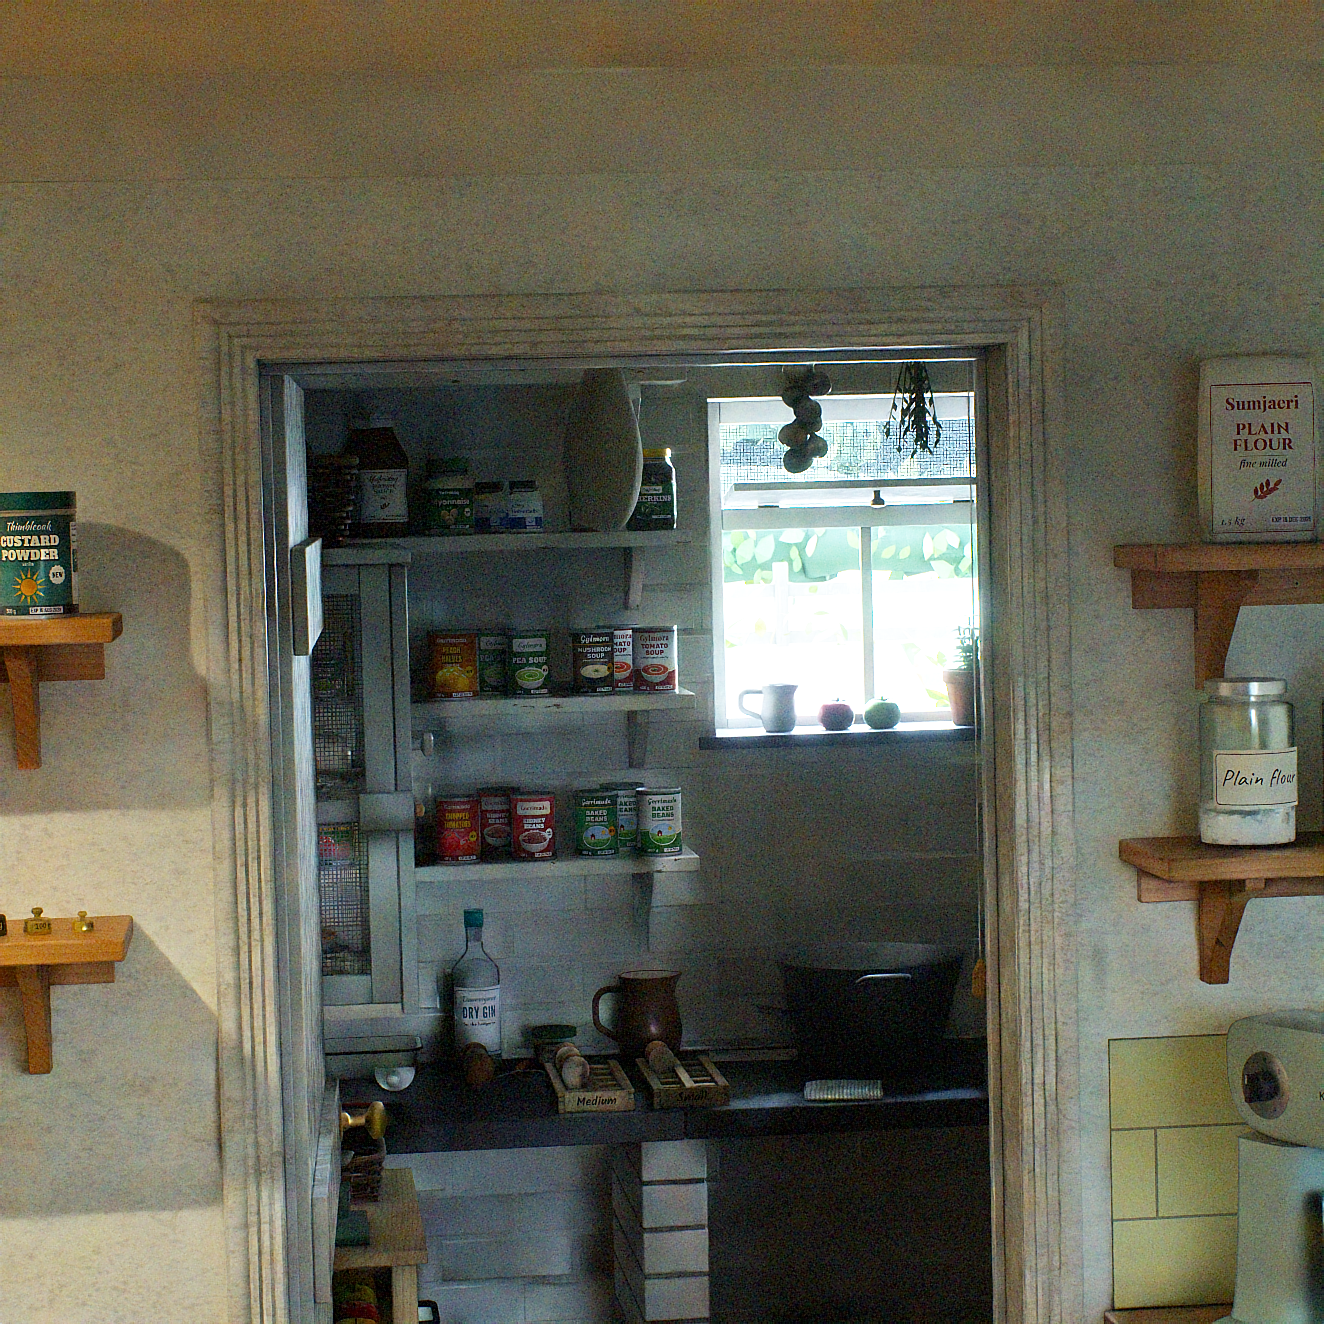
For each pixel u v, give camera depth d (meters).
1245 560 3.442
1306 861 3.465
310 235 3.525
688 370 5.716
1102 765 3.651
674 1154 5.256
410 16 3.035
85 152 3.485
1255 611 3.662
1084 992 3.662
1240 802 3.511
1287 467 3.514
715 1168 5.790
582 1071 5.293
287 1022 3.653
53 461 3.507
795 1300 5.818
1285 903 3.683
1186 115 3.607
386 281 3.537
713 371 5.721
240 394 3.511
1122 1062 3.664
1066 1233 3.653
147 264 3.508
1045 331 3.603
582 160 3.549
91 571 3.517
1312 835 3.635
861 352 3.688
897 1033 5.487
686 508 5.728
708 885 5.764
